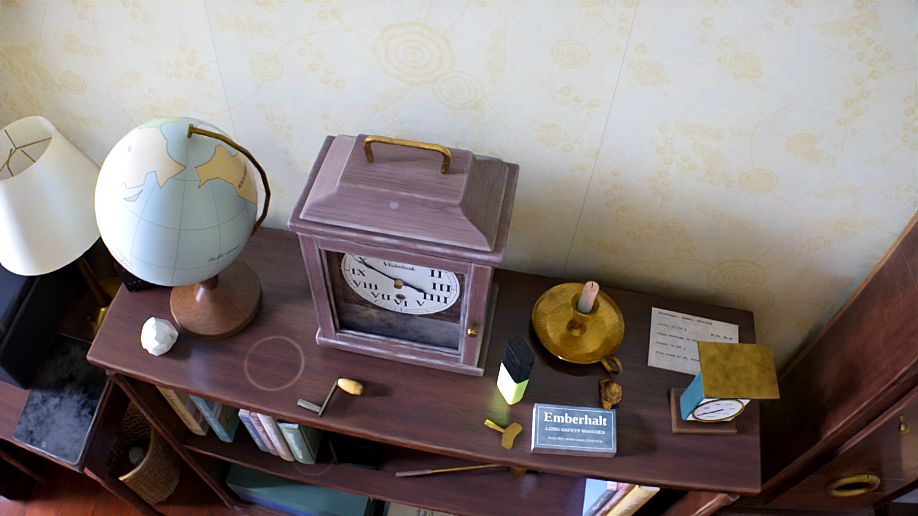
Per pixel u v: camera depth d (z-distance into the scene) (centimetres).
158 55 83.9
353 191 68.4
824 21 61.4
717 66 69.9
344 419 85.6
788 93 70.2
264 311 95.5
